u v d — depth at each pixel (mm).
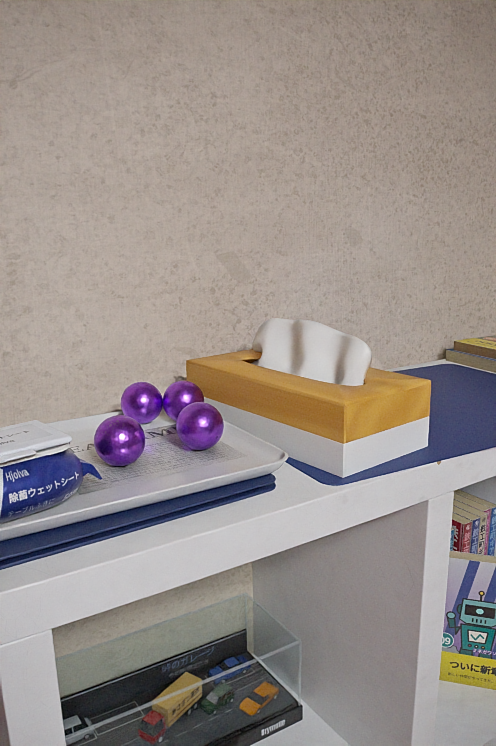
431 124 912
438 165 935
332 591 715
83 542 426
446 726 748
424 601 598
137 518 448
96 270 684
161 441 598
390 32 841
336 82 808
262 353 683
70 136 642
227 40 716
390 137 874
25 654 387
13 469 430
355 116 835
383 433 558
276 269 811
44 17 607
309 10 767
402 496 551
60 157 641
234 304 787
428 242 952
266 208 786
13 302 643
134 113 674
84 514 436
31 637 387
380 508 538
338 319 883
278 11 744
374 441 552
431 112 908
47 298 661
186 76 698
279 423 587
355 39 812
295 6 755
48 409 683
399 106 873
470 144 964
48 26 610
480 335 1060
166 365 751
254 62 740
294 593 782
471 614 794
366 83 835
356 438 536
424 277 961
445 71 909
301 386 574
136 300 715
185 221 730
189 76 700
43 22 607
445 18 890
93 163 660
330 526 510
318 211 830
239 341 801
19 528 412
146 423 655
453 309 1011
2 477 423
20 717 392
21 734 395
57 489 444
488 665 801
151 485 497
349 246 870
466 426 662
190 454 563
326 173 826
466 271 1012
